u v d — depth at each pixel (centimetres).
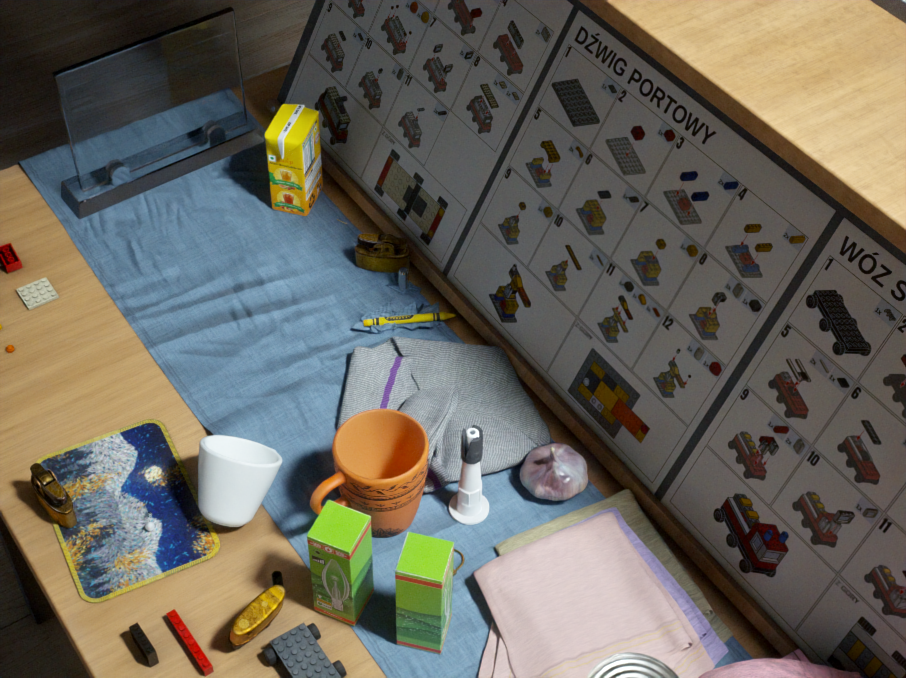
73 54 287.9
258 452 119.4
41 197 146.7
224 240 142.6
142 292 137.2
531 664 108.0
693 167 115.3
